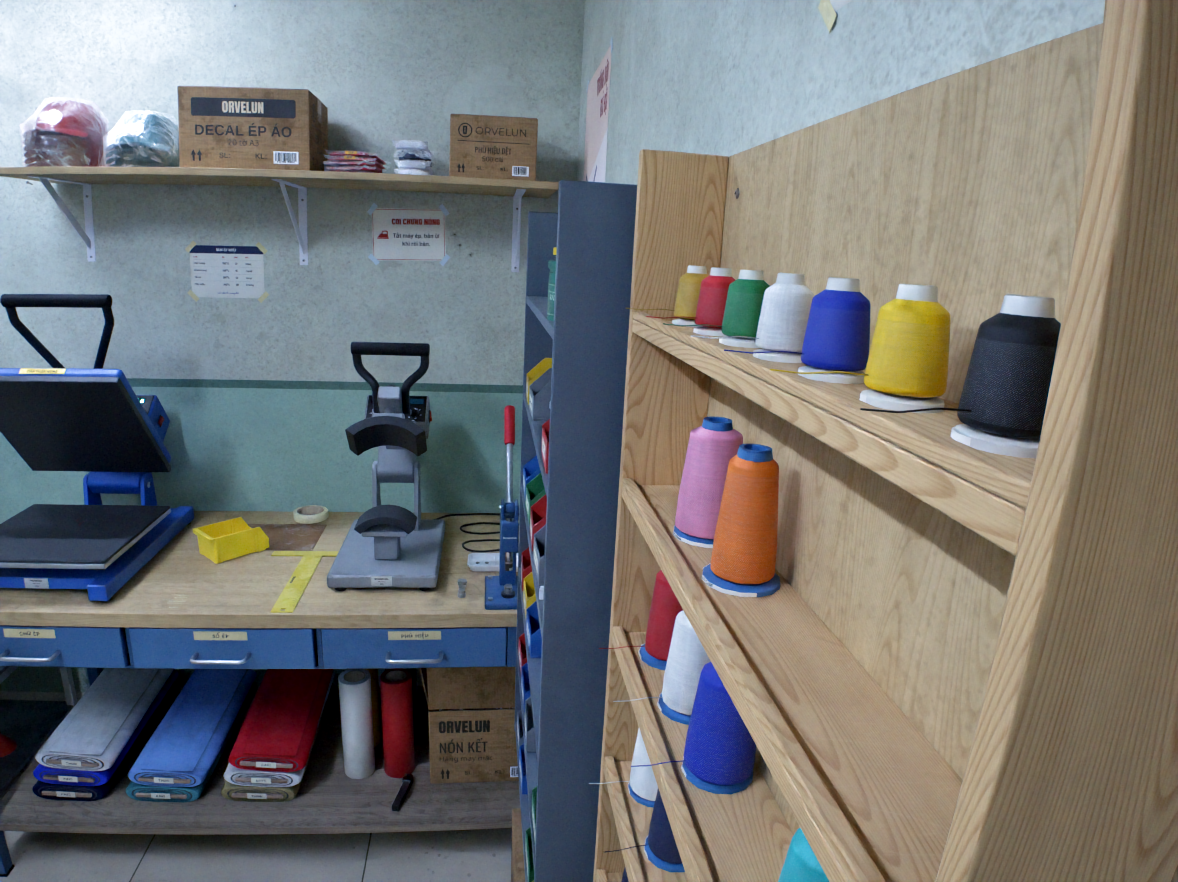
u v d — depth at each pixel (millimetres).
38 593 1626
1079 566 191
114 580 1628
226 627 1611
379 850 1949
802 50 579
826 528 518
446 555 1992
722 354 472
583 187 778
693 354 538
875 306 454
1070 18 297
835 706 417
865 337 412
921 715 396
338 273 2111
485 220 2128
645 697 717
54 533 1707
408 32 1968
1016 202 325
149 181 1886
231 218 2031
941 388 339
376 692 2088
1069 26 297
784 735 376
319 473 2253
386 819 1840
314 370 2172
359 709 1927
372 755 1995
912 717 404
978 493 221
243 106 1723
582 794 976
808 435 551
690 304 708
